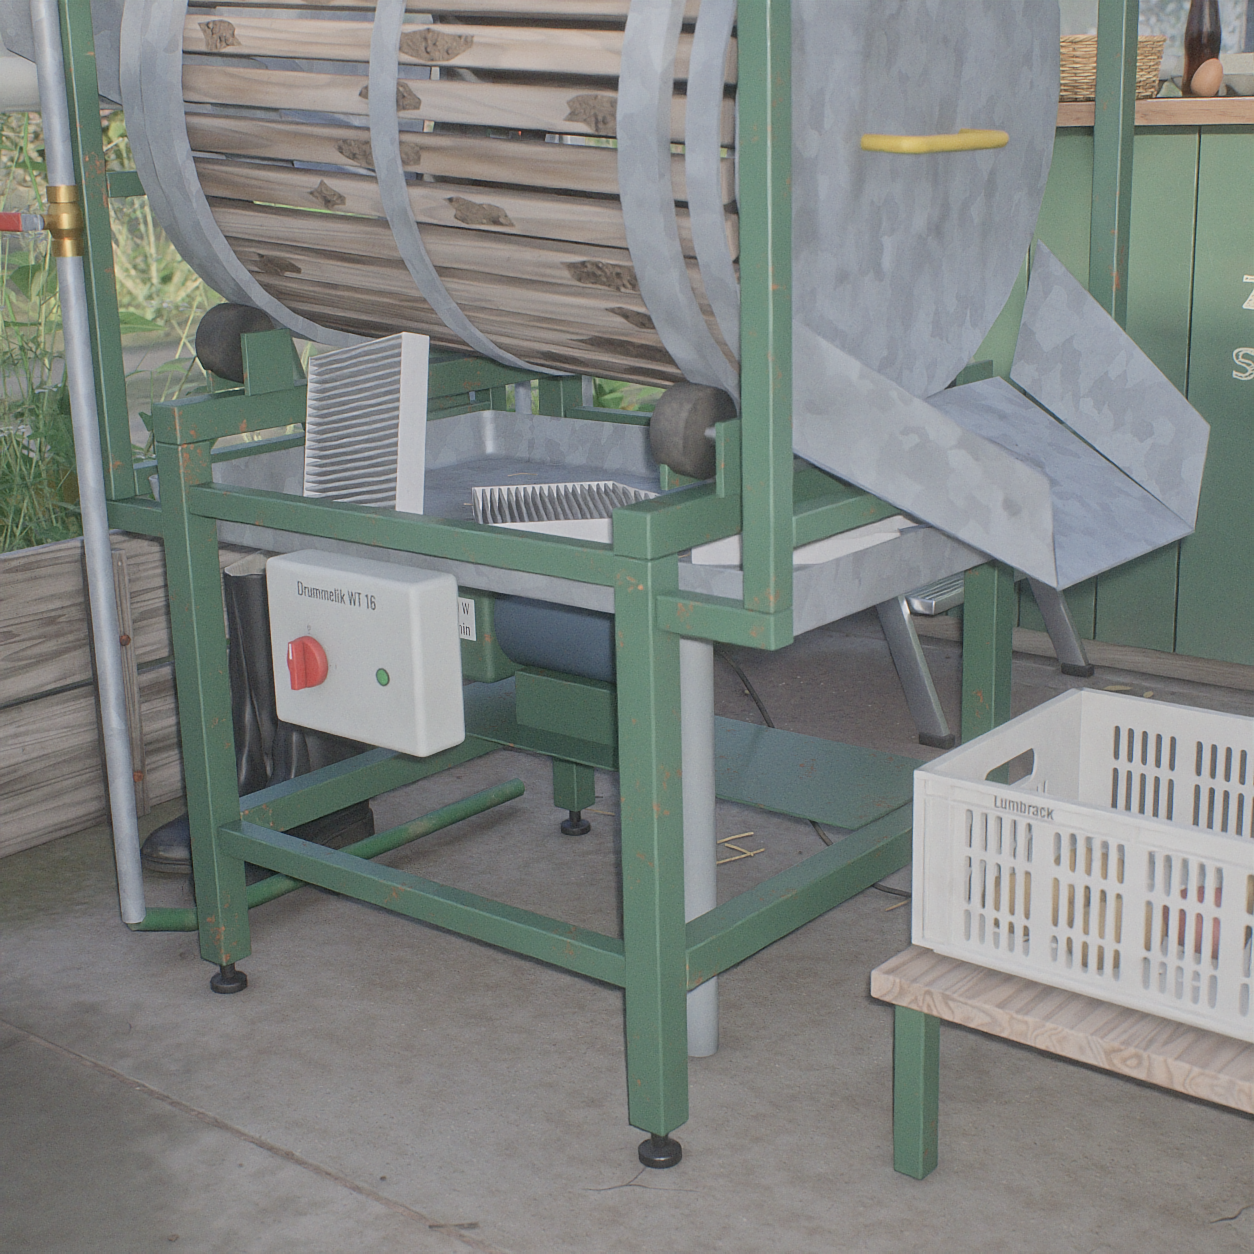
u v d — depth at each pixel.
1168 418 1.788
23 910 2.365
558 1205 1.703
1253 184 2.879
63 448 3.672
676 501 1.636
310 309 2.033
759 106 1.444
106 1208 1.715
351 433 1.995
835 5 1.576
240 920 2.118
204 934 2.119
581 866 2.455
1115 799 2.635
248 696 2.522
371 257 1.874
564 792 2.546
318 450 2.068
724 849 2.497
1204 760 1.817
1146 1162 1.745
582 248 1.674
